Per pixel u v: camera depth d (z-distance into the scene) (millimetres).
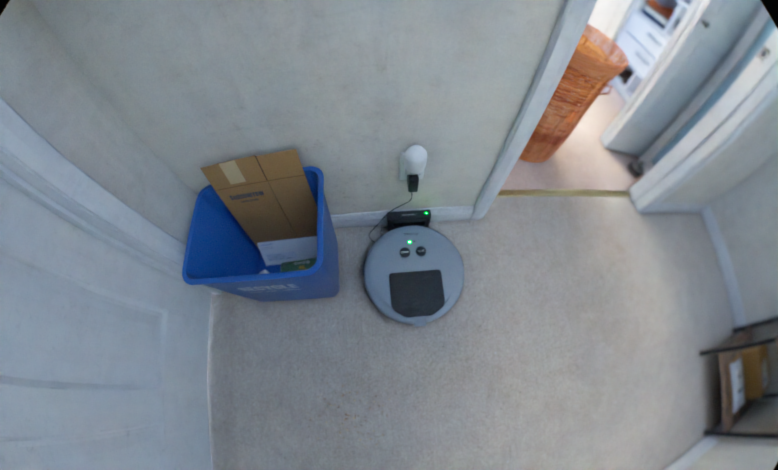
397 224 914
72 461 200
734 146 467
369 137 600
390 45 386
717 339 707
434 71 439
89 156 323
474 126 576
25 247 217
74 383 286
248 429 721
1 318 149
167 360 601
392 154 661
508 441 691
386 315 823
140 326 525
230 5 273
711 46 401
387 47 390
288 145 596
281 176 645
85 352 334
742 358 523
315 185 705
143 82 344
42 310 245
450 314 867
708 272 853
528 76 435
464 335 839
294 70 414
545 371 773
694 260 887
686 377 674
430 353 821
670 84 661
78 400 277
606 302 849
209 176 603
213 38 317
